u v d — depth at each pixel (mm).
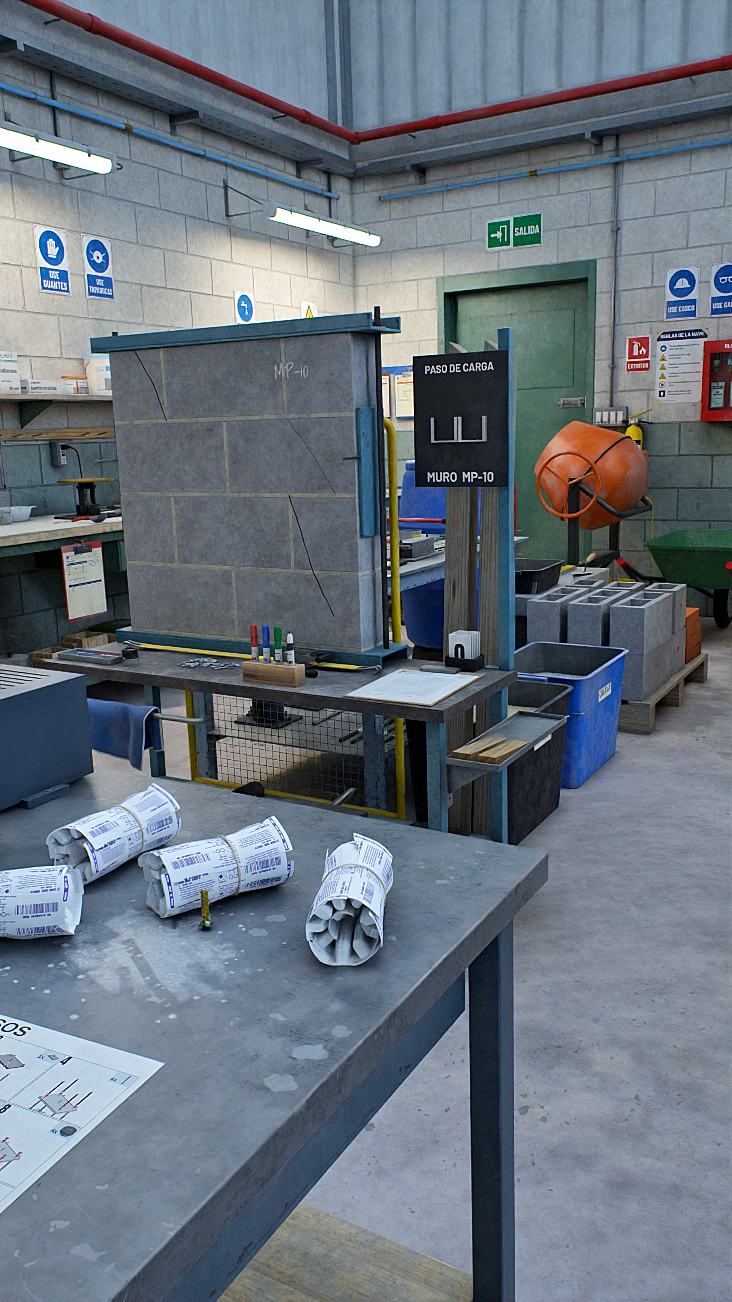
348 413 2543
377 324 2520
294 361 2591
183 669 2717
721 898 2688
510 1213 1223
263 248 6325
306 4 6608
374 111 6998
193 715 3261
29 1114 734
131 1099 747
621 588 4491
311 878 1101
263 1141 700
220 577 2850
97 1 5132
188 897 1006
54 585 5099
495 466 2488
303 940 968
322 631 2712
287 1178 857
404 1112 1890
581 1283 1512
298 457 2642
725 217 5969
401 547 3346
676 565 5478
